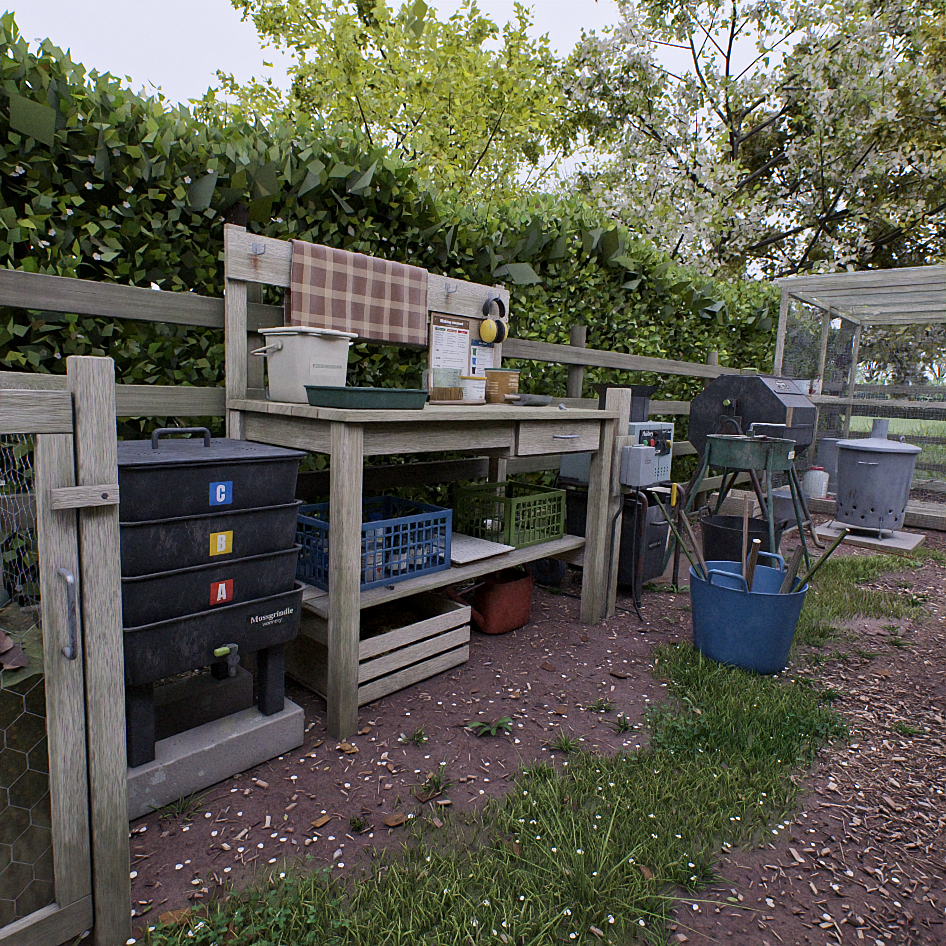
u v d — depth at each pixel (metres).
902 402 4.820
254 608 1.432
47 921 0.953
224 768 1.457
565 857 1.276
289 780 1.477
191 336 2.302
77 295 1.655
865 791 1.521
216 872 1.189
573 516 3.007
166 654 1.301
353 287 2.180
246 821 1.334
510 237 3.251
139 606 1.259
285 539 1.488
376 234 2.666
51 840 0.967
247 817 1.346
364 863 1.233
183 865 1.208
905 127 7.487
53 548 0.900
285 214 2.588
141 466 1.220
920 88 7.408
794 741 1.748
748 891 1.208
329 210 2.661
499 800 1.440
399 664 1.900
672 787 1.519
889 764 1.663
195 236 2.162
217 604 1.383
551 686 1.998
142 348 2.675
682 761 1.621
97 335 2.136
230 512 1.364
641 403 2.924
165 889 1.150
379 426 1.644
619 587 3.053
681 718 1.788
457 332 2.607
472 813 1.391
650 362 3.989
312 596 1.759
